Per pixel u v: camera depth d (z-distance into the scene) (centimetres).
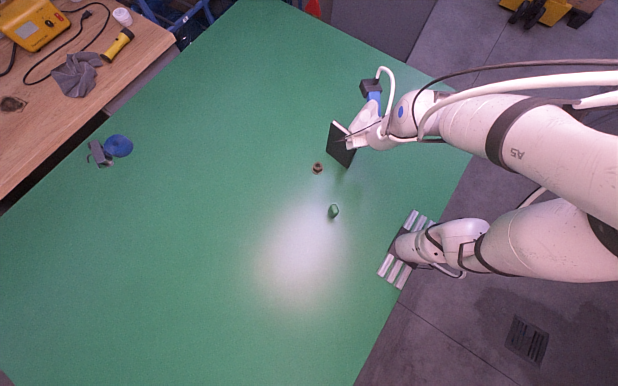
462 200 170.7
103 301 72.6
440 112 33.1
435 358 141.1
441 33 219.1
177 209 81.4
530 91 200.0
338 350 69.1
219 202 82.2
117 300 72.7
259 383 66.5
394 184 84.7
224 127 91.2
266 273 75.3
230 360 68.1
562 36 219.0
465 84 201.8
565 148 16.2
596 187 14.8
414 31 160.1
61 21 99.2
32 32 94.5
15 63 98.2
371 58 102.0
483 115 23.8
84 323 70.7
